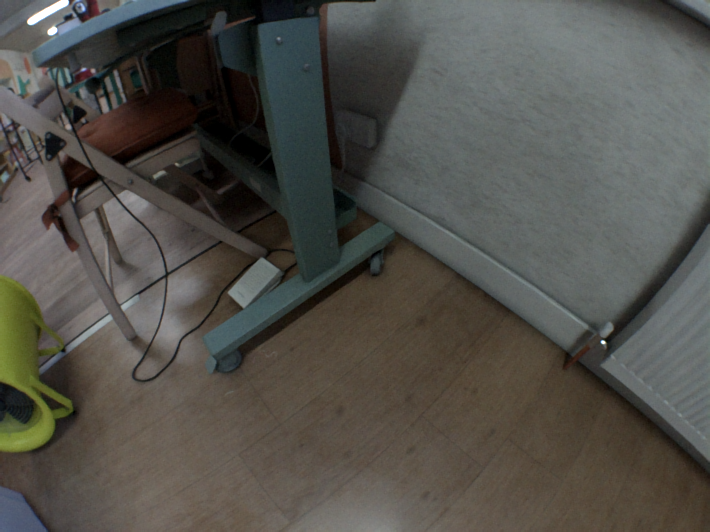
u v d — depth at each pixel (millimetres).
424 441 544
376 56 661
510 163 563
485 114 545
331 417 592
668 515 229
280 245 972
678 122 236
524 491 431
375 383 646
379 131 819
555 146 461
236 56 332
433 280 848
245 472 498
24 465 338
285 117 416
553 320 647
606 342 487
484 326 732
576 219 498
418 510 439
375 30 609
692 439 270
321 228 617
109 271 708
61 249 1038
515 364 648
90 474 414
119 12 161
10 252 1074
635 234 397
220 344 580
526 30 367
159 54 950
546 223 564
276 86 375
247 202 1156
